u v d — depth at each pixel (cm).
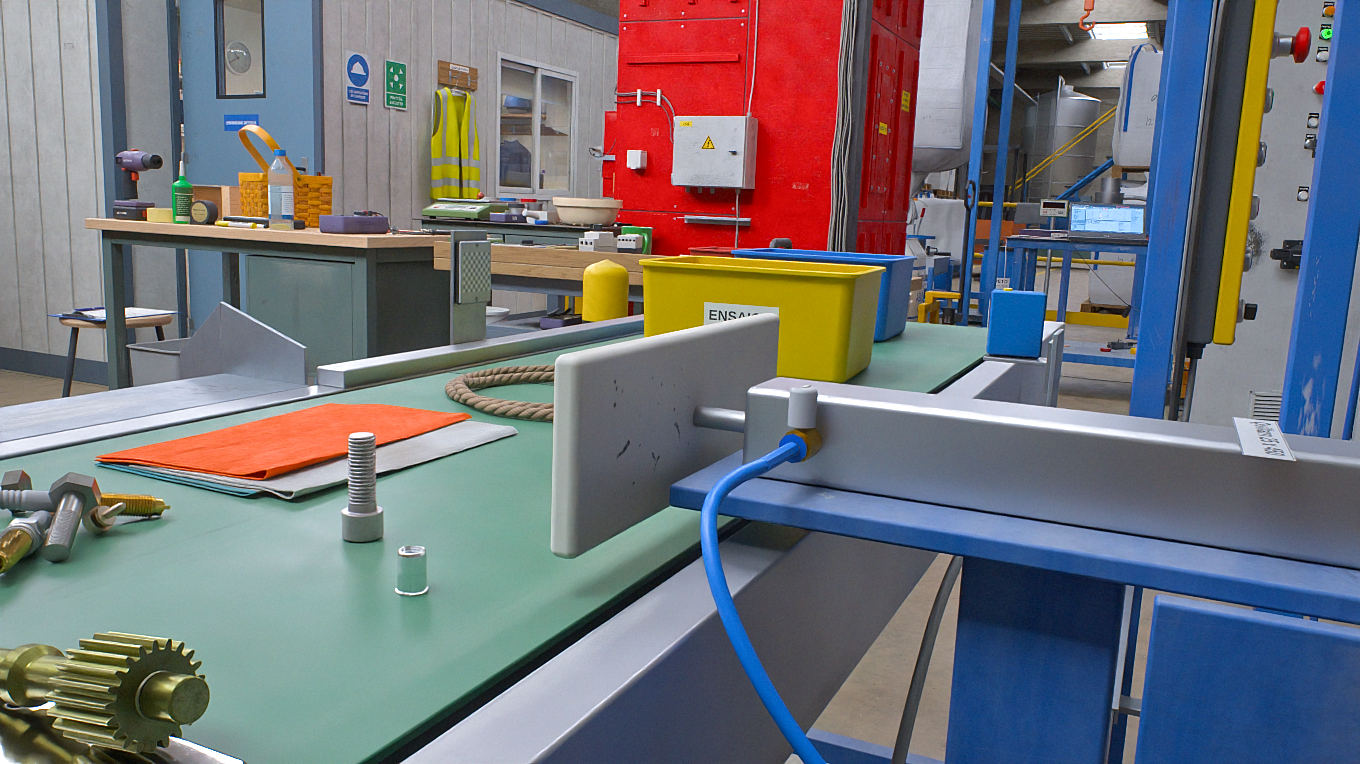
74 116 484.9
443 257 260.9
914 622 250.4
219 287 506.5
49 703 29.9
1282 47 121.3
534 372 88.0
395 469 57.9
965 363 111.5
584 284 181.8
